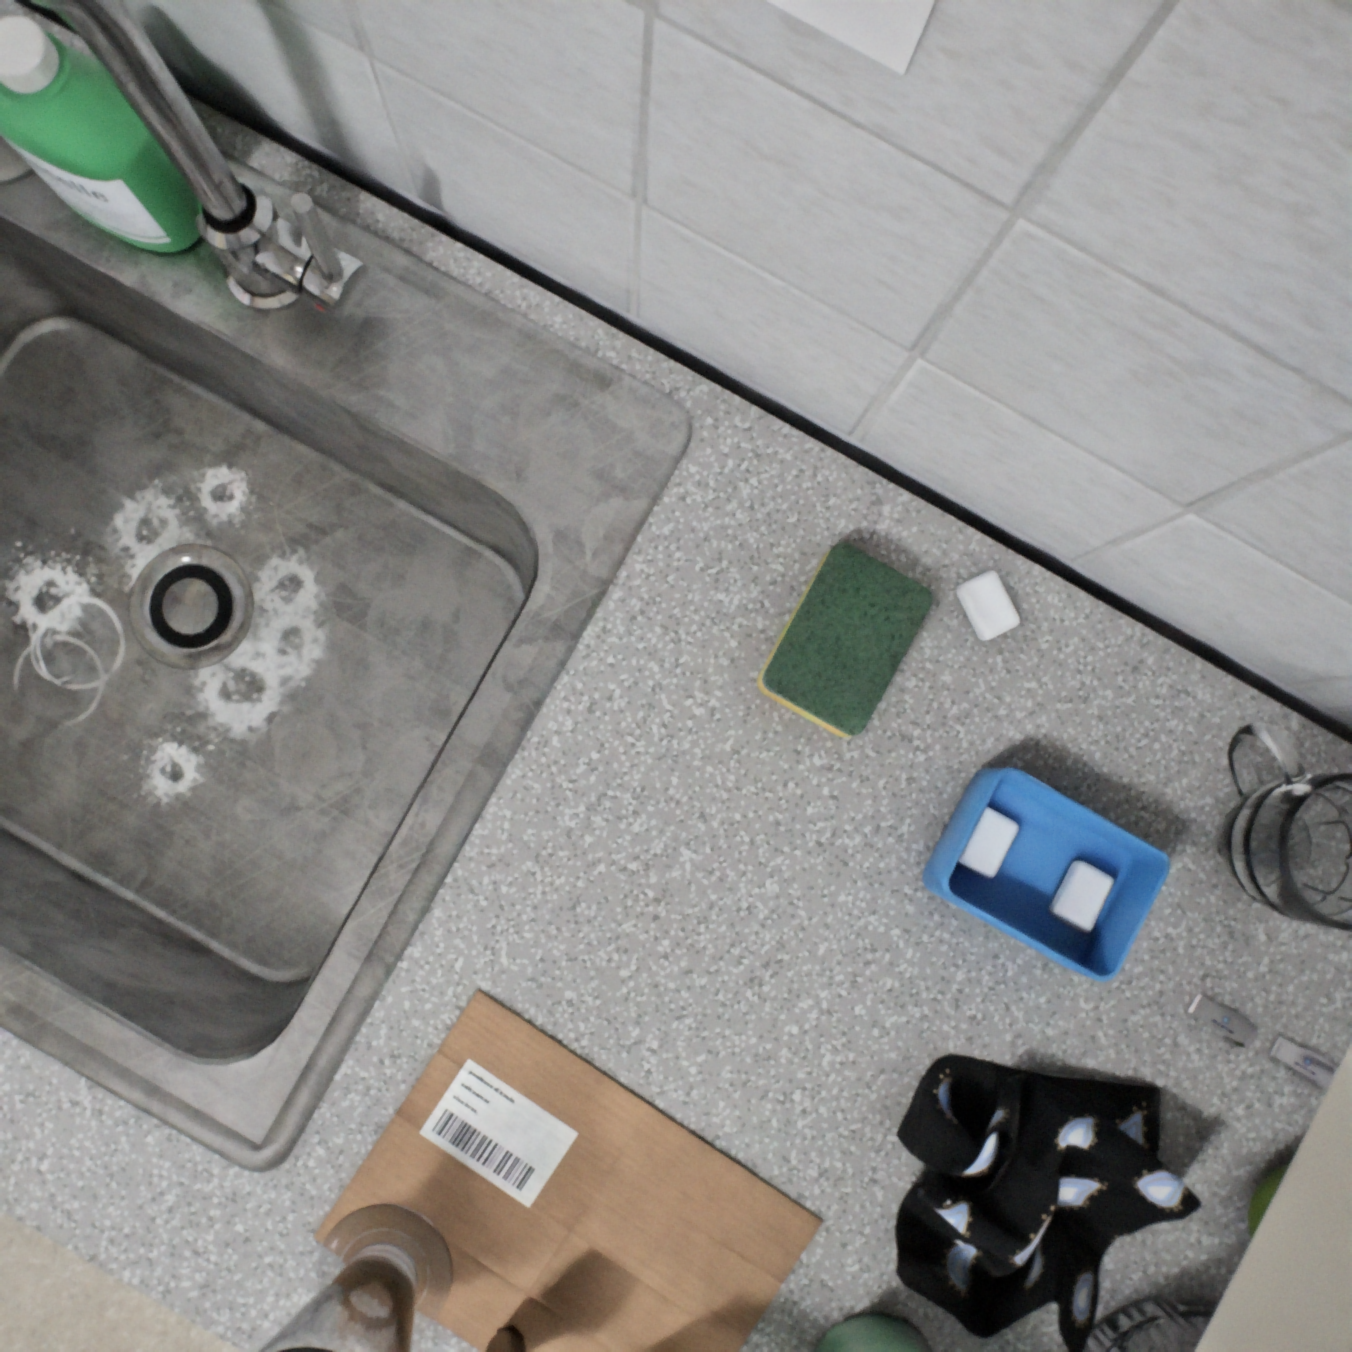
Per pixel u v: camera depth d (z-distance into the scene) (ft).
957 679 2.383
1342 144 1.060
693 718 2.364
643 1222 2.284
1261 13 0.978
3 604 2.902
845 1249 2.299
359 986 2.300
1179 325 1.453
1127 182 1.263
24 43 1.894
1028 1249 2.146
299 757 2.894
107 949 2.546
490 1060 2.298
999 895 2.345
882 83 1.325
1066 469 2.004
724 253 1.928
